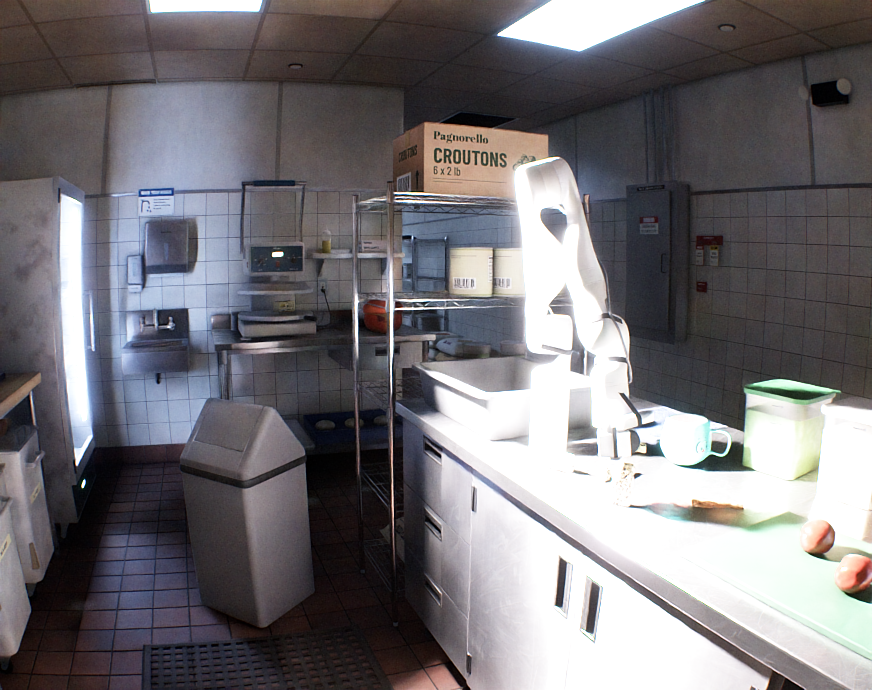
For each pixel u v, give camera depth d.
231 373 4.189
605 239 4.836
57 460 2.587
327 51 3.427
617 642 1.018
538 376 1.493
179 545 2.845
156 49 3.049
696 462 1.364
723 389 3.726
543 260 1.292
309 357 4.377
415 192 2.232
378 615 2.344
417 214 8.795
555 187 1.169
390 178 4.415
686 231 3.919
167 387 4.032
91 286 3.748
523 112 5.082
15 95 3.319
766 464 1.286
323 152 4.214
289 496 2.309
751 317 3.469
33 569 2.071
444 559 1.808
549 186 1.166
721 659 0.771
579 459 1.464
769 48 2.828
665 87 3.951
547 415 1.491
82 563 2.516
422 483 1.954
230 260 4.090
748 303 3.486
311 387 4.409
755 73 3.184
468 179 2.202
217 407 2.289
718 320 3.741
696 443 1.340
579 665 1.132
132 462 3.986
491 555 1.506
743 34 2.706
